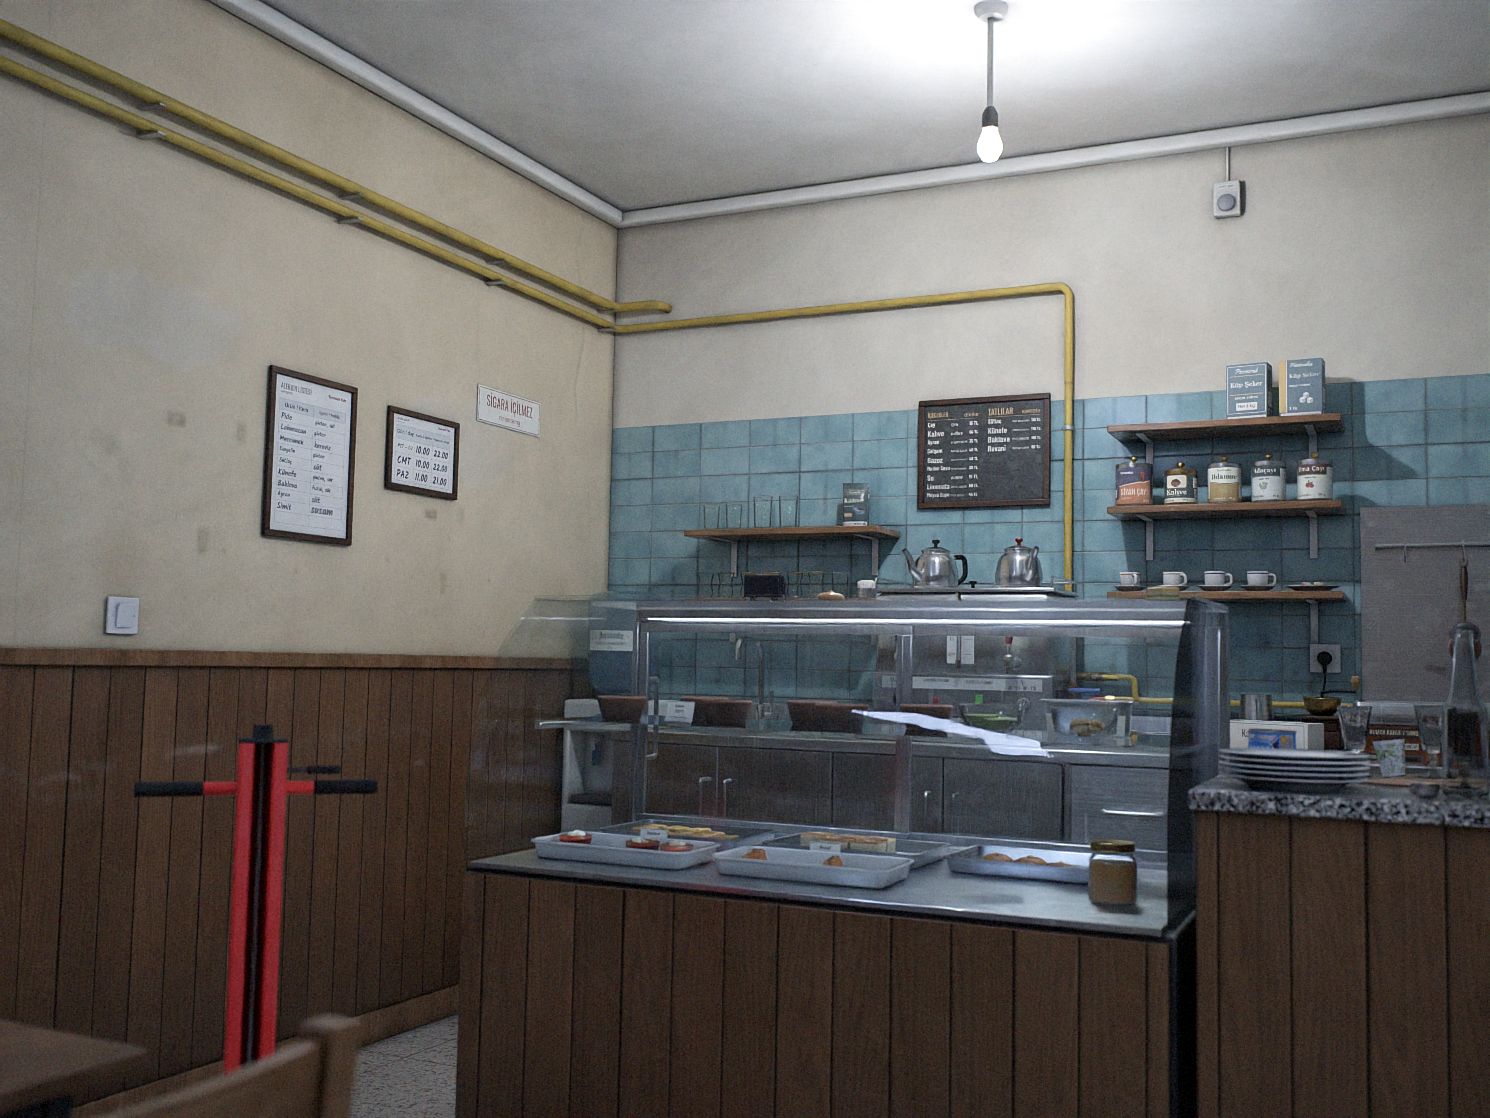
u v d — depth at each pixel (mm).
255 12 3635
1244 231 4381
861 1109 2260
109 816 3268
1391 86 4050
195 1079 3470
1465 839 1934
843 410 4927
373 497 4111
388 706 4158
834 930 2303
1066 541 4502
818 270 5010
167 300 3441
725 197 5140
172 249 3457
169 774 3427
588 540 5175
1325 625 4193
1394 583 4116
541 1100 2521
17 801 3055
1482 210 4093
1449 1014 1926
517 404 4769
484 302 4615
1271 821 2044
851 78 4072
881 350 4881
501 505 4685
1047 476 4574
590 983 2495
